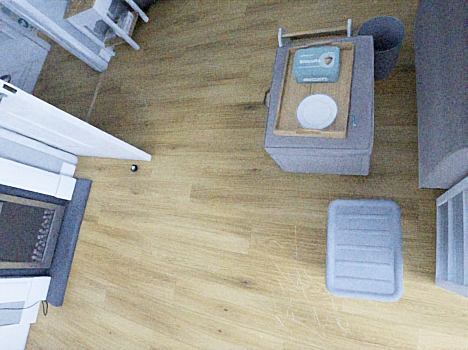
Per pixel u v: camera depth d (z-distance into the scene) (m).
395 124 1.351
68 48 2.306
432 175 0.982
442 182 1.023
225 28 2.061
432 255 1.132
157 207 1.847
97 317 1.811
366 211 1.082
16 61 3.026
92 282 1.917
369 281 1.005
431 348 1.040
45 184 2.004
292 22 1.808
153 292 1.677
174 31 2.317
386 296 0.965
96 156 2.249
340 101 1.061
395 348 1.093
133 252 1.830
